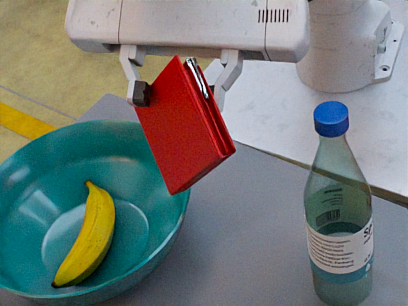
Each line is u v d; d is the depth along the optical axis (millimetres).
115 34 577
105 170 964
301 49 547
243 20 552
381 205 868
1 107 2409
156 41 568
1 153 2235
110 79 2405
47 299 761
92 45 594
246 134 1136
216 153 525
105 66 2465
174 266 862
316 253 724
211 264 854
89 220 887
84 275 849
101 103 1117
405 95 1132
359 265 723
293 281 814
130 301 837
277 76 1225
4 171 924
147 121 609
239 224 890
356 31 1108
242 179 944
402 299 768
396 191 994
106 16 582
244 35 549
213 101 536
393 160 1037
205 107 534
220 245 872
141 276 790
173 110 563
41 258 900
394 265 802
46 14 2799
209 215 910
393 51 1202
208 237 885
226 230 887
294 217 882
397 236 830
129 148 950
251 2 554
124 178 953
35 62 2567
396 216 852
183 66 548
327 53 1132
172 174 597
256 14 551
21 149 938
